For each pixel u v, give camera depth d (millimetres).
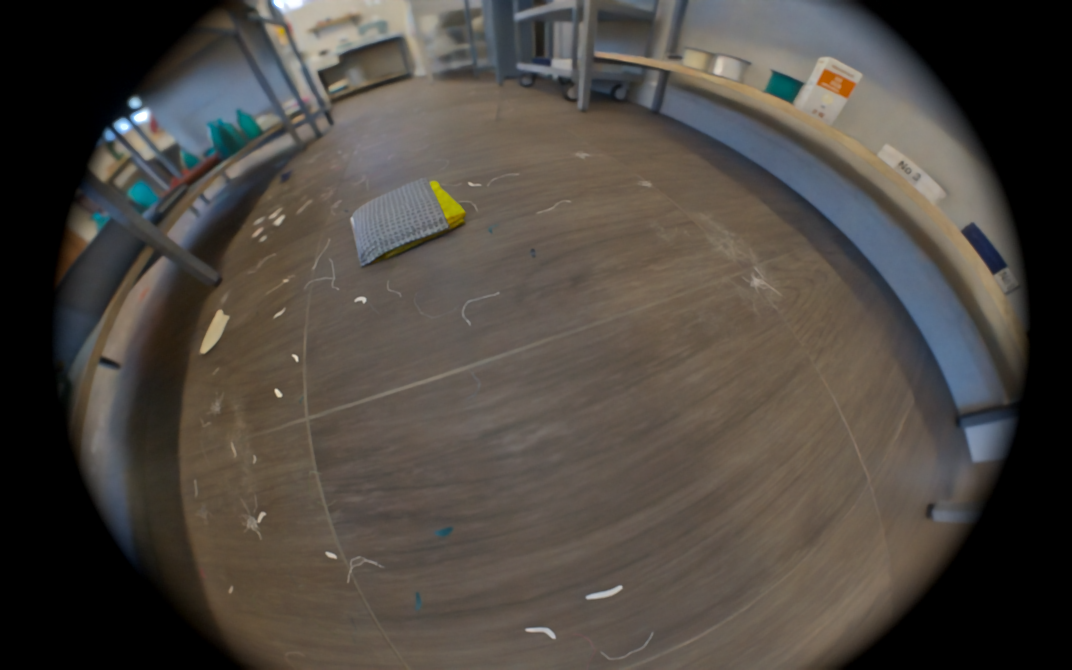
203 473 170
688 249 348
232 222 505
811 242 382
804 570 124
